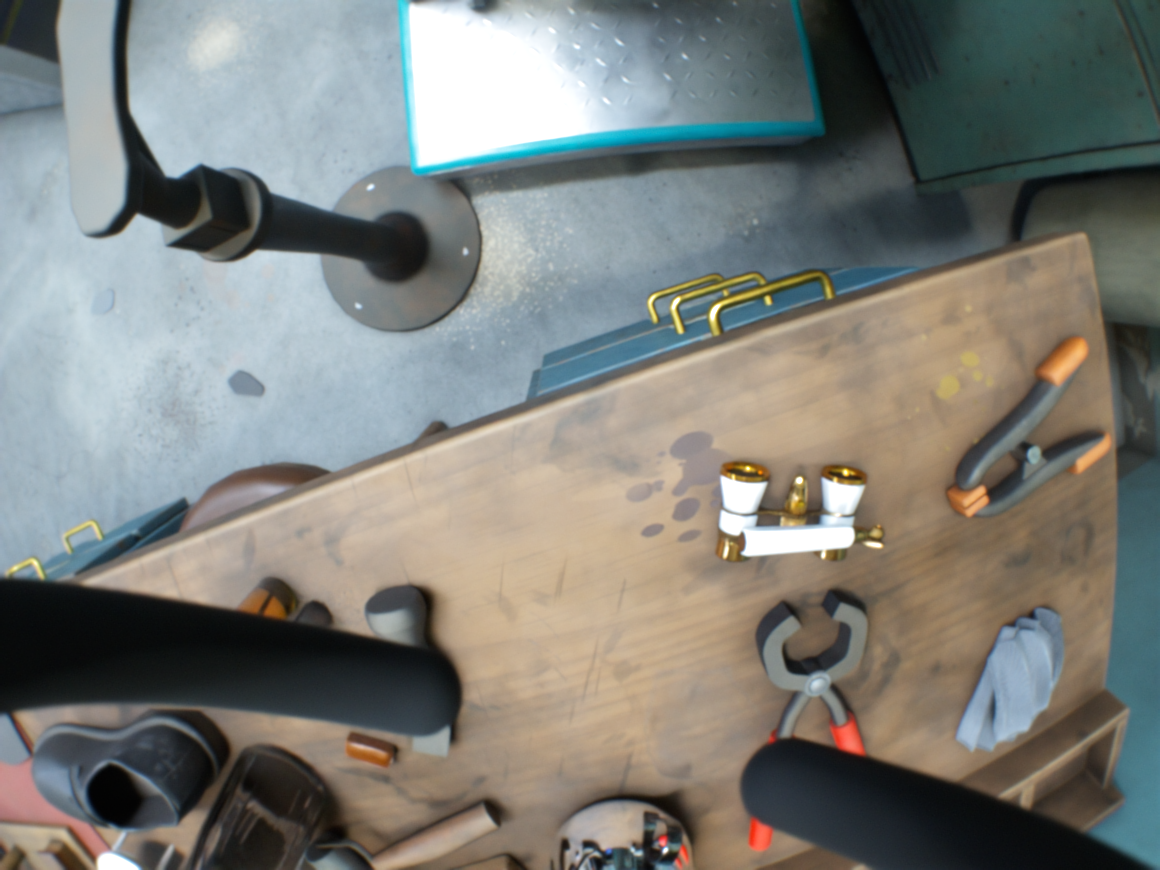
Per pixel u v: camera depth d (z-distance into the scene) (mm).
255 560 393
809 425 393
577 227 952
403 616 368
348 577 399
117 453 981
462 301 966
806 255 977
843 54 901
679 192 947
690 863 402
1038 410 377
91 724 421
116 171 243
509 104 774
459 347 982
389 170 900
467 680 419
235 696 89
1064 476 414
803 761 97
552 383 619
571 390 399
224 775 434
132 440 978
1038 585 434
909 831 73
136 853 461
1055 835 52
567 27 752
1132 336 979
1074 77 459
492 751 434
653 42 762
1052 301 383
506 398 1003
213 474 1001
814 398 389
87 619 65
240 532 388
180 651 80
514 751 435
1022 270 377
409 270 907
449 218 917
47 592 60
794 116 794
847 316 379
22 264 880
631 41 761
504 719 428
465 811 432
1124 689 576
